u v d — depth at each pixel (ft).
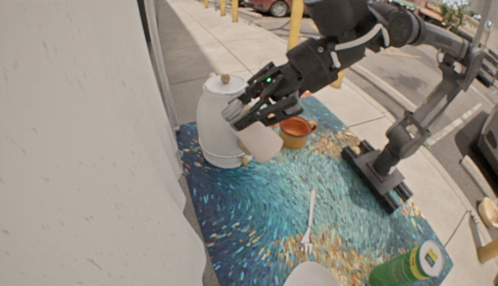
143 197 0.474
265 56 10.034
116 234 0.320
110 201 0.319
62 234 0.181
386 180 1.595
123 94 0.668
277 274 1.227
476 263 2.578
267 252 1.337
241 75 8.379
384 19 0.585
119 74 0.619
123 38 0.594
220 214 1.538
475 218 3.523
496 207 3.393
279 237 1.414
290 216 1.529
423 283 1.016
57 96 0.189
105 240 0.281
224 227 1.466
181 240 0.776
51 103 0.177
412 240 1.297
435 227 3.632
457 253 2.987
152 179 0.539
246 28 14.534
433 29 0.608
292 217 1.523
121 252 0.326
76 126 0.237
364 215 1.507
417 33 0.629
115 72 0.593
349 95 7.623
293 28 9.060
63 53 0.186
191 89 7.575
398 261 0.892
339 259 1.274
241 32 13.566
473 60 0.636
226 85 1.448
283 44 11.706
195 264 1.020
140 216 0.450
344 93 7.704
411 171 4.930
